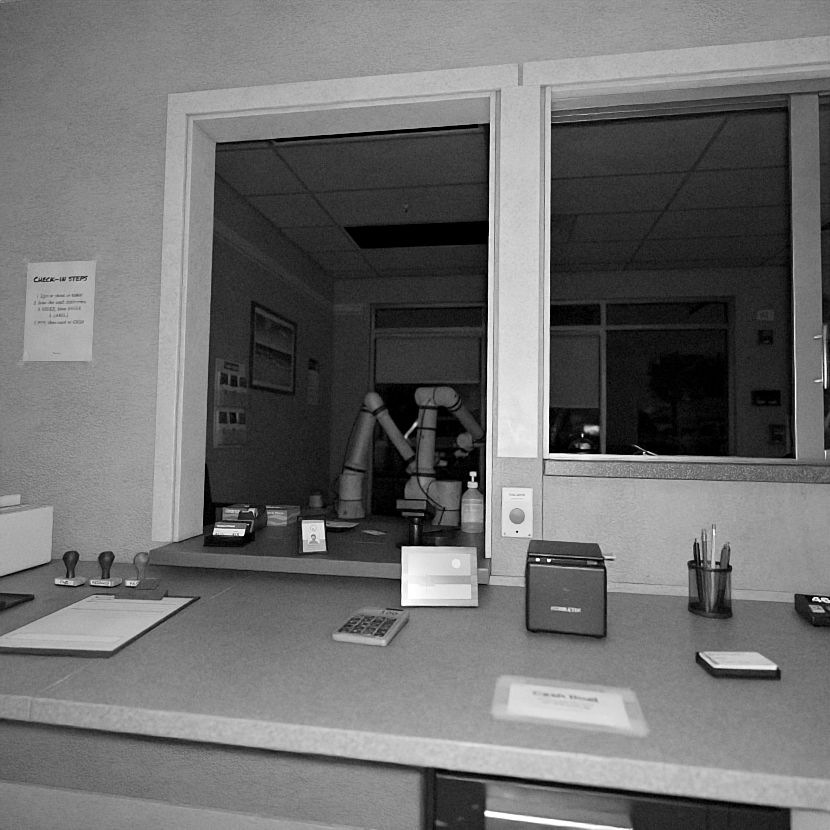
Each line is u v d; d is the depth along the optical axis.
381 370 5.849
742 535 1.254
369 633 0.953
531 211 1.350
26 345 1.572
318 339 5.499
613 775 0.620
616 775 0.620
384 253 5.096
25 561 1.383
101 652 0.882
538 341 1.333
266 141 3.149
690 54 1.308
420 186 3.691
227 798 1.416
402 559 1.174
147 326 1.515
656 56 1.320
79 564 1.463
